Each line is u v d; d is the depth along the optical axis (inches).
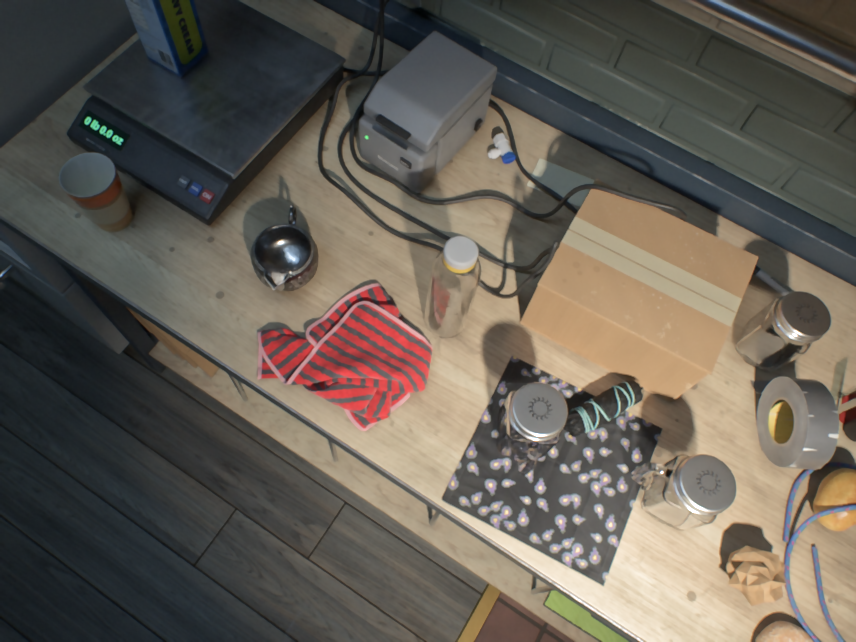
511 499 35.38
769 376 39.30
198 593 64.88
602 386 38.37
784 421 36.84
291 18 48.54
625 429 37.37
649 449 36.98
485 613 65.70
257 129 40.86
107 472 68.99
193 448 70.55
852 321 41.18
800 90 36.26
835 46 26.77
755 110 38.68
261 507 68.54
